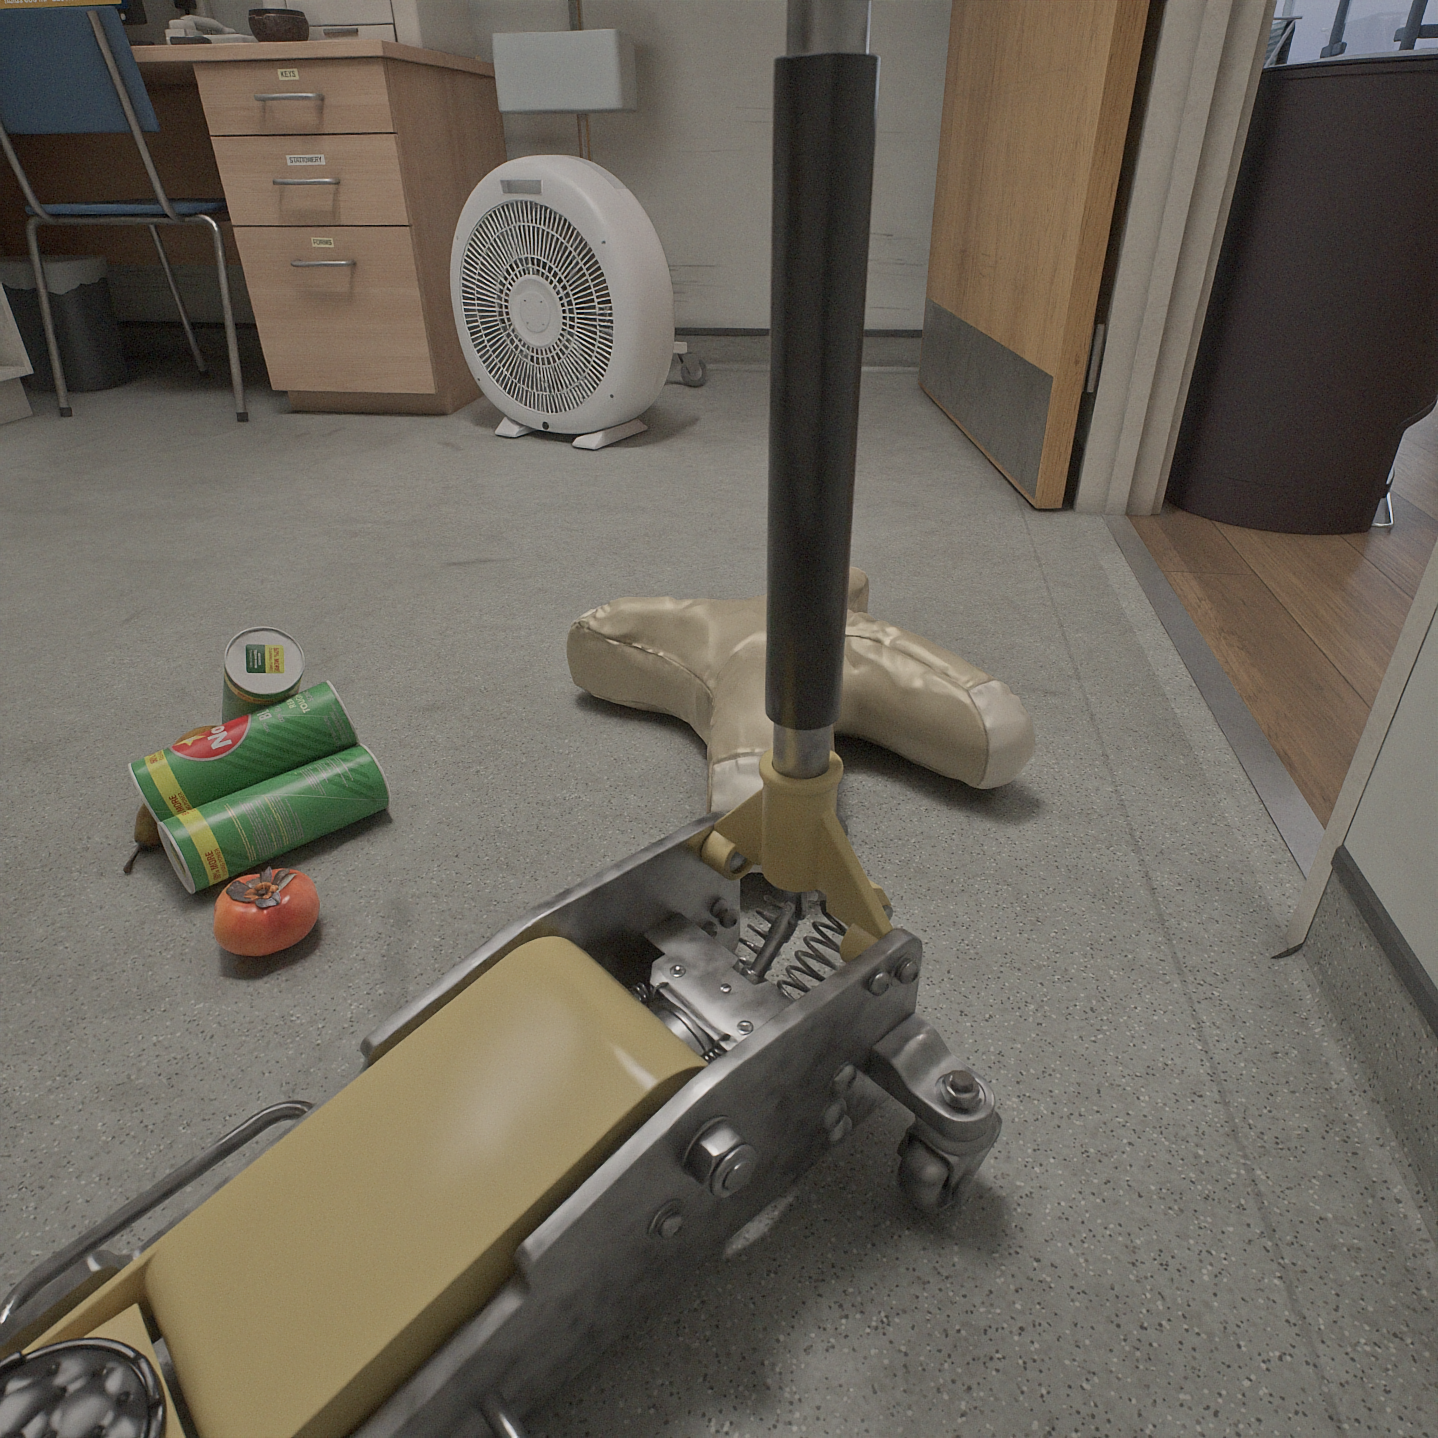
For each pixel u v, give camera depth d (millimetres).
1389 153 1283
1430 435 2043
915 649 927
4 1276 543
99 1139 617
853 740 1021
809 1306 521
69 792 958
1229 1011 694
